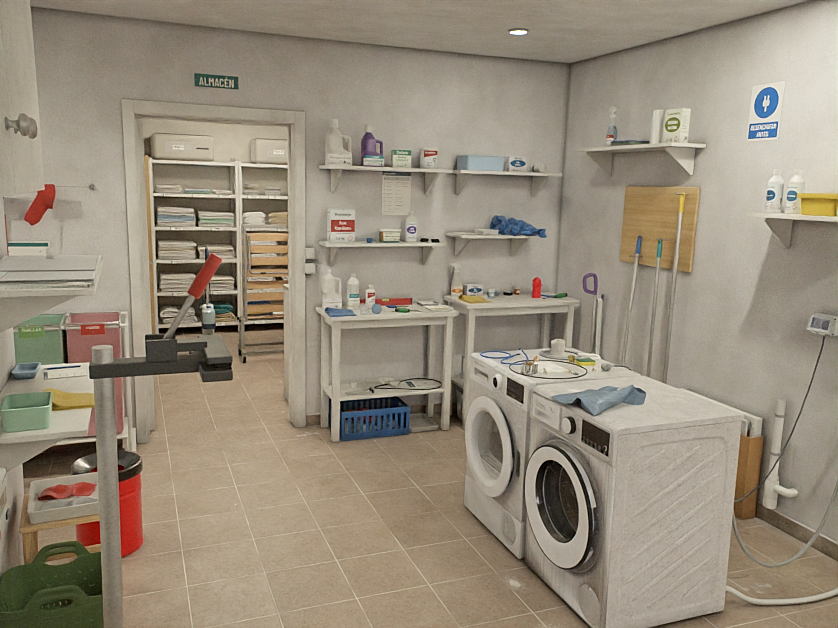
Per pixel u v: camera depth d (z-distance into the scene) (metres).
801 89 3.567
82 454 4.518
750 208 3.873
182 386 6.021
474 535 3.603
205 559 3.316
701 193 4.194
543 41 4.575
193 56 4.446
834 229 3.427
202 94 4.501
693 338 4.296
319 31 4.460
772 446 3.723
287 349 5.628
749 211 3.879
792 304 3.653
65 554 2.985
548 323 5.614
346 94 4.818
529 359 3.657
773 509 3.814
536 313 5.646
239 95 4.579
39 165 1.528
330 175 4.874
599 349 5.163
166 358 1.485
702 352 4.234
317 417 5.133
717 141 4.070
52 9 4.148
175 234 8.189
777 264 3.727
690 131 4.259
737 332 3.986
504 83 5.211
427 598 3.050
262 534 3.556
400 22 4.143
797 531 3.676
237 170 7.873
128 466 3.376
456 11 3.845
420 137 5.055
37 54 4.159
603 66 5.003
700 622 2.951
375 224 5.047
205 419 5.216
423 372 5.383
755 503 3.889
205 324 6.715
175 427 5.036
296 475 4.271
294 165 4.789
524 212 5.452
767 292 3.791
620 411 2.856
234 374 6.430
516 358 3.670
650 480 2.752
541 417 3.132
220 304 8.192
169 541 3.471
